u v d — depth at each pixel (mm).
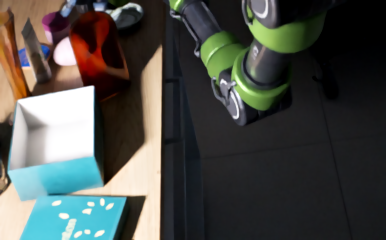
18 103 1540
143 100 1598
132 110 1580
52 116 1568
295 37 1077
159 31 1774
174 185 2103
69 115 1570
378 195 2504
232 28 3321
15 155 1449
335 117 2809
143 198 1393
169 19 2070
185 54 3236
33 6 1946
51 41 1804
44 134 1562
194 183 2532
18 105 1538
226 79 1350
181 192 2080
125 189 1417
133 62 1701
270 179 2634
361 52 3062
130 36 1777
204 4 1540
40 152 1523
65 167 1391
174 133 2259
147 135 1516
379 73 2951
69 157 1499
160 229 1337
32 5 1950
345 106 2844
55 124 1580
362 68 2988
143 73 1666
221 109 2942
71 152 1509
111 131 1542
